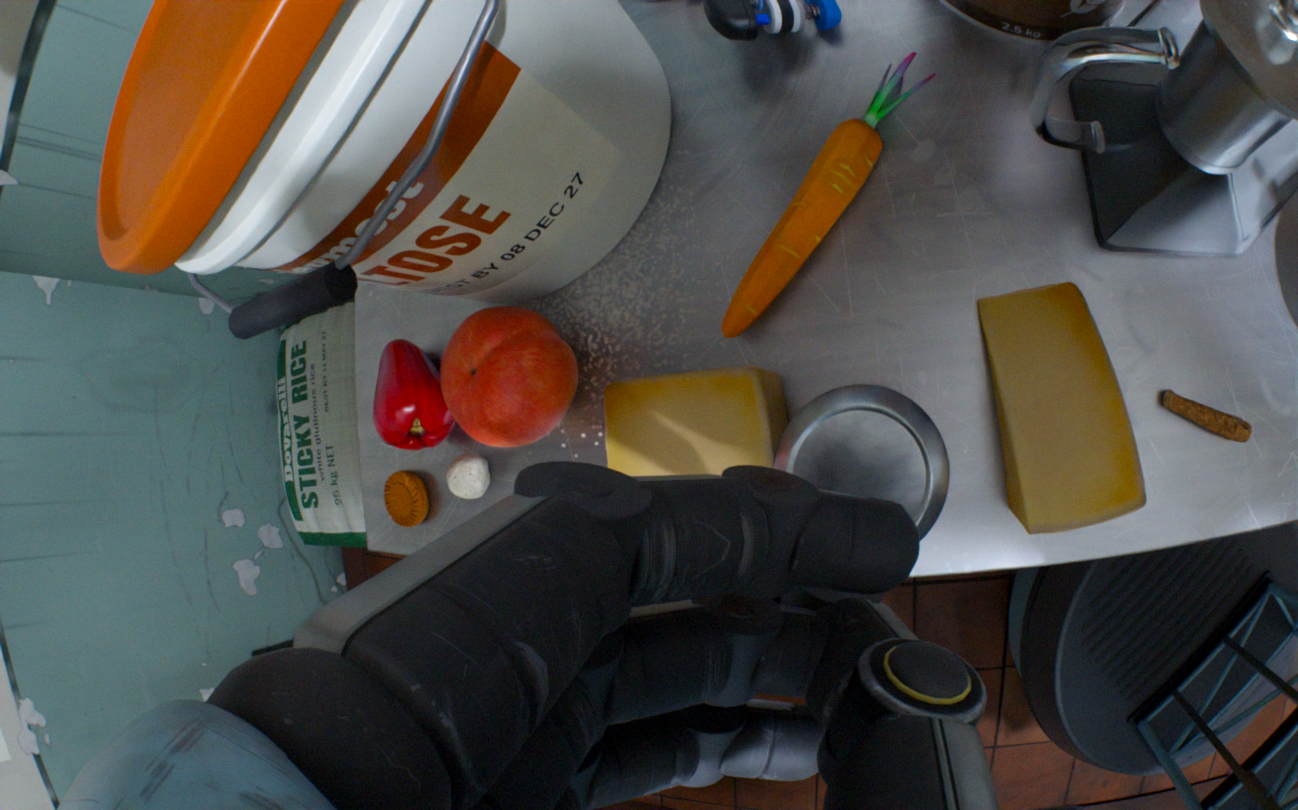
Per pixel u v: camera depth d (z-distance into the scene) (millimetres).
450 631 50
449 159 206
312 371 1262
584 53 235
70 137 450
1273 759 290
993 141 261
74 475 882
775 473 121
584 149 266
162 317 1148
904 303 283
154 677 968
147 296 1105
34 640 692
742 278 322
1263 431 186
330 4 119
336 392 1221
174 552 1113
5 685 583
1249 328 192
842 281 298
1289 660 454
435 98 180
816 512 108
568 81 232
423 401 362
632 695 98
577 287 368
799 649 113
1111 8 200
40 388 815
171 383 1167
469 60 154
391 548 439
